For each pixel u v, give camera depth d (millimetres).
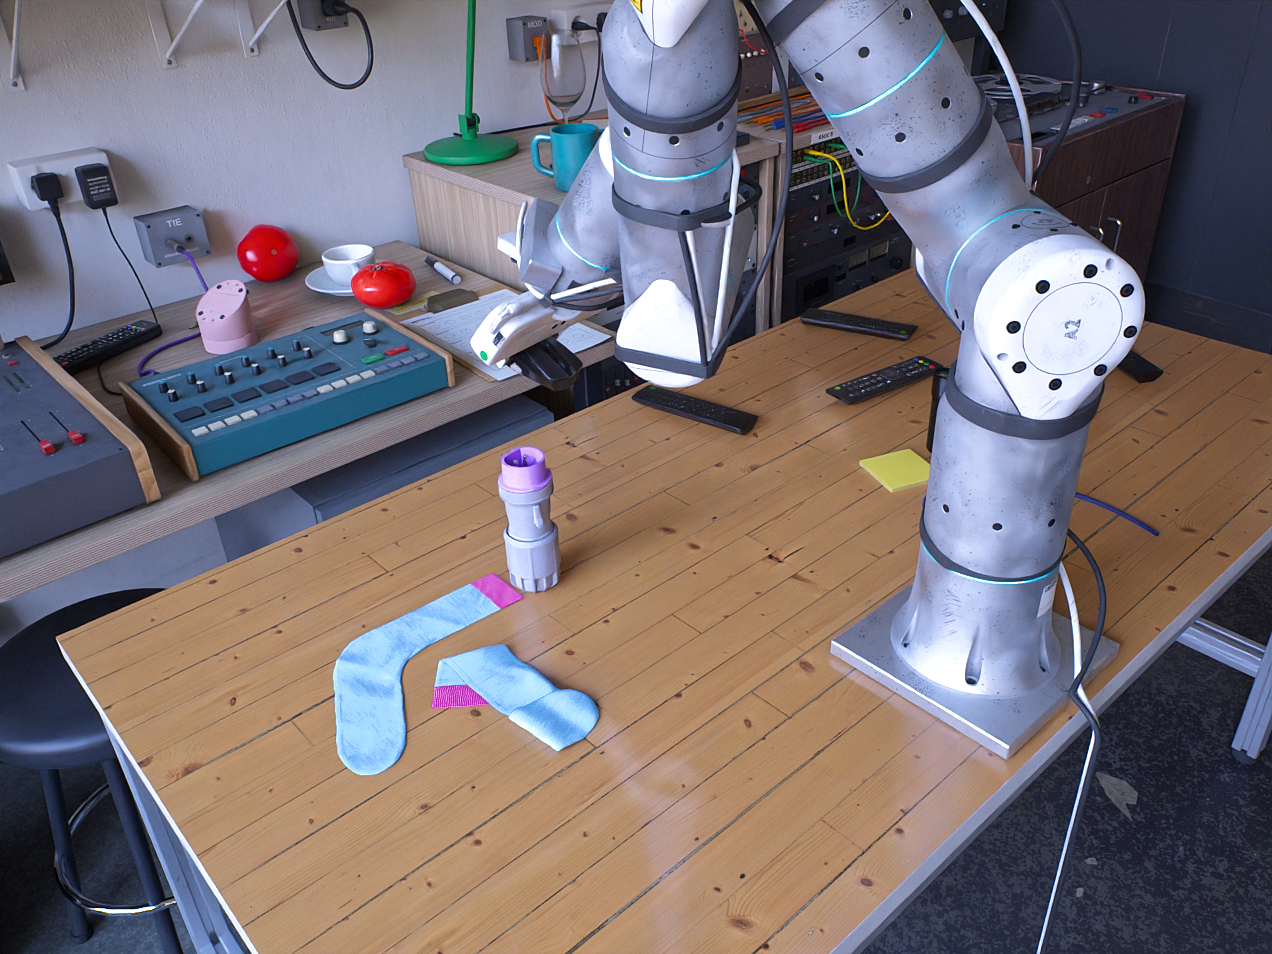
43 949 1601
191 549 2037
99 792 1610
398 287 1723
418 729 978
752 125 2103
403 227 2090
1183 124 2853
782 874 827
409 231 2102
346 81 1903
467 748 955
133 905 1433
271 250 1851
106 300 1764
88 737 1265
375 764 940
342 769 939
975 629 946
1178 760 1835
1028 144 863
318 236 1976
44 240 1669
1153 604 1095
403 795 911
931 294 923
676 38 731
